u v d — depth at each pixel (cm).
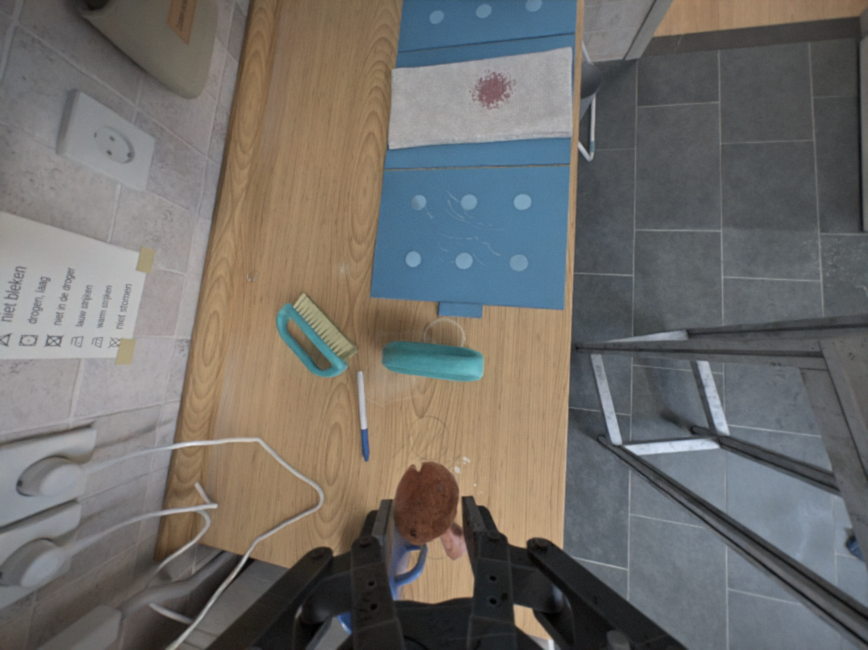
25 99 29.2
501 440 41.7
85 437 34.6
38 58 29.8
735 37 126.4
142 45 33.4
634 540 111.8
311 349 49.0
